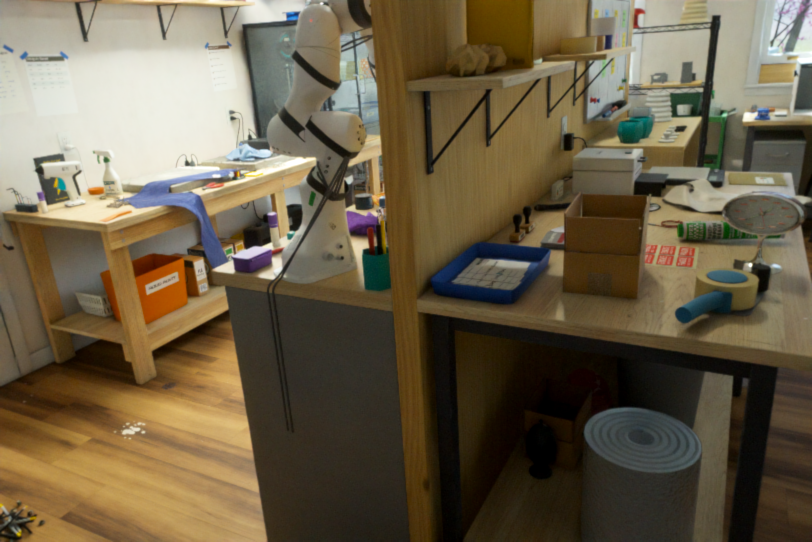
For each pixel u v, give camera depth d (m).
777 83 4.559
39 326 3.169
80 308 3.354
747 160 4.266
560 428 1.854
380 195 2.331
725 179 2.249
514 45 1.377
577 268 1.340
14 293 3.043
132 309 2.863
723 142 4.788
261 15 4.325
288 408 1.620
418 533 1.624
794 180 4.184
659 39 4.805
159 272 3.084
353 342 1.511
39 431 2.644
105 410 2.765
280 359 1.649
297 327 1.581
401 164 1.288
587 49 1.975
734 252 1.540
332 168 1.512
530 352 2.281
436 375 1.465
